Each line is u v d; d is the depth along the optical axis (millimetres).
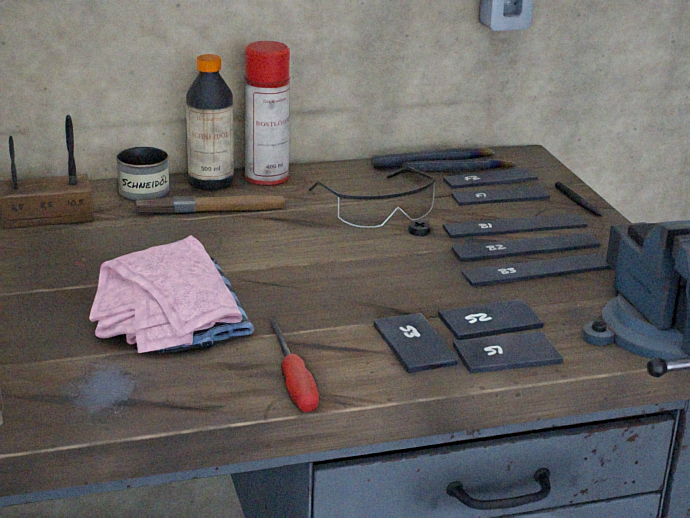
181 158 1837
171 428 1239
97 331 1381
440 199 1774
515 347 1389
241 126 1841
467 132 1954
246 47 1739
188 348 1367
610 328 1426
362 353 1382
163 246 1449
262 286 1518
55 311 1446
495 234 1673
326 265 1575
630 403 1386
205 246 1613
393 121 1908
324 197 1768
